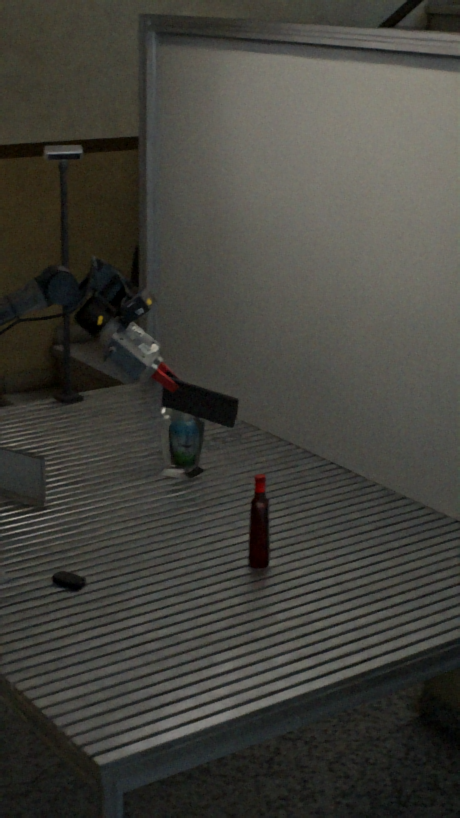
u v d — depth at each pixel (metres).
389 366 2.832
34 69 5.508
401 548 2.598
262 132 3.060
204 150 3.264
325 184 2.905
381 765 3.449
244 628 2.271
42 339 5.872
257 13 6.034
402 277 2.751
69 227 5.798
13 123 5.522
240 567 2.511
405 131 2.670
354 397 2.946
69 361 3.430
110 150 5.808
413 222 2.696
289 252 3.052
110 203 5.879
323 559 2.546
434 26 6.559
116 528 2.672
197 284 3.389
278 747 3.526
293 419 3.147
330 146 2.870
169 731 1.956
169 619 2.298
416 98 2.628
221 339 3.341
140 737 1.940
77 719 1.983
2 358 5.787
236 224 3.205
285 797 3.308
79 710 2.007
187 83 3.276
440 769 3.433
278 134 3.012
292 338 3.097
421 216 2.674
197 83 3.241
